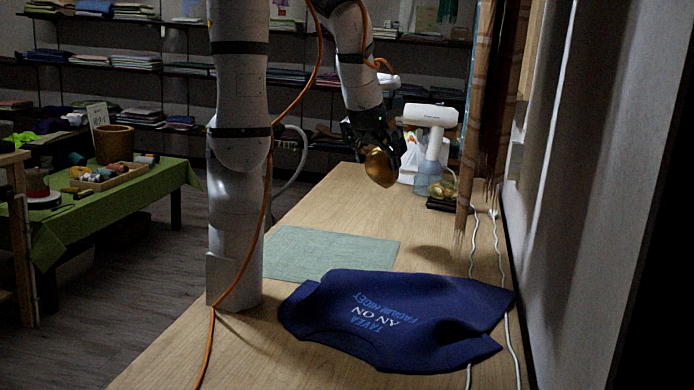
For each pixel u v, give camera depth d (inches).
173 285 106.04
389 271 43.90
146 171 116.45
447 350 33.17
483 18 26.33
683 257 16.43
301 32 158.18
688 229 16.18
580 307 25.36
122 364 80.93
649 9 20.88
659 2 19.82
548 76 44.54
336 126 174.89
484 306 38.67
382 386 29.66
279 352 32.04
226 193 34.30
